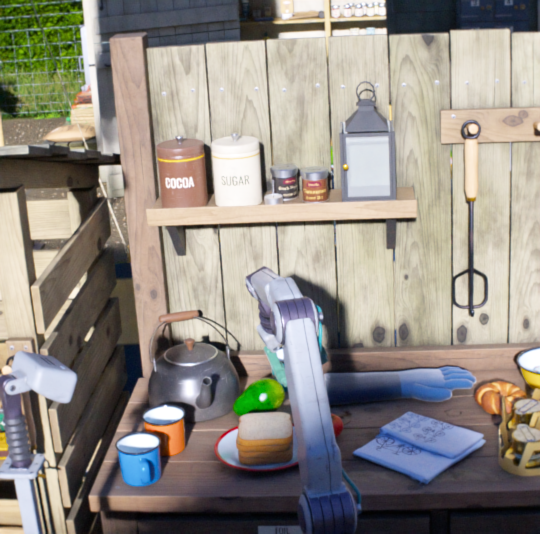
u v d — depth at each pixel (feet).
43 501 6.638
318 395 5.259
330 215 7.154
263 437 6.708
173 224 7.261
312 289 7.882
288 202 7.361
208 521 6.548
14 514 7.824
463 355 7.847
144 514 6.729
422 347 7.920
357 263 7.788
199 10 23.114
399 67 7.302
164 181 7.305
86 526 6.977
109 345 7.839
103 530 6.686
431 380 7.493
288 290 5.539
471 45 7.214
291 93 7.422
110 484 6.629
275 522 6.510
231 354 8.014
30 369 4.982
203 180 7.349
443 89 7.326
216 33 23.450
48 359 5.147
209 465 6.795
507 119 7.291
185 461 6.865
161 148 7.235
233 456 6.860
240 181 7.227
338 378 7.627
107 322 7.803
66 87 35.885
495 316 7.839
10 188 6.060
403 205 7.092
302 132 7.506
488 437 6.904
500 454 6.518
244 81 7.419
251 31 31.665
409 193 7.399
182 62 7.410
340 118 7.451
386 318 7.909
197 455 6.928
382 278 7.810
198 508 6.474
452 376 7.510
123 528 6.664
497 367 7.858
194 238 7.824
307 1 31.246
